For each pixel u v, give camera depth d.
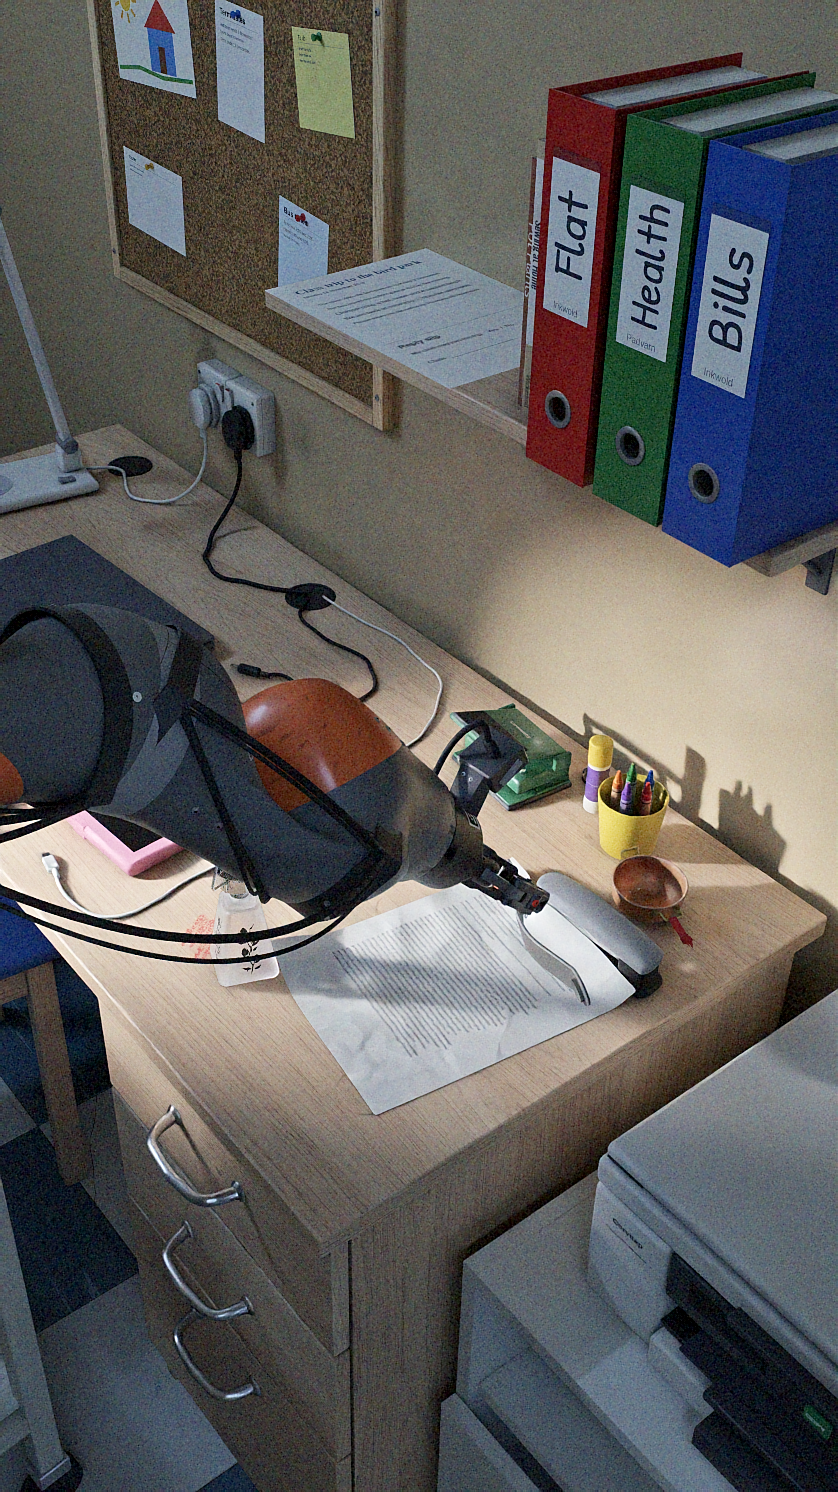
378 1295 1.358
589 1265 1.323
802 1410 1.144
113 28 2.016
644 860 1.556
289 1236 1.342
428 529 1.882
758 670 1.519
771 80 1.156
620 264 1.127
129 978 1.456
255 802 1.062
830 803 1.507
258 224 1.913
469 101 1.552
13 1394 1.679
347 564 2.062
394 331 1.504
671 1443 1.235
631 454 1.234
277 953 0.961
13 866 1.580
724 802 1.631
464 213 1.619
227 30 1.814
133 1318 2.008
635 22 1.350
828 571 1.397
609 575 1.645
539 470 1.674
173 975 1.460
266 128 1.826
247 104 1.837
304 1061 1.378
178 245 2.084
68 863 1.585
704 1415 1.236
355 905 1.048
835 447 1.162
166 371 2.269
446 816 1.237
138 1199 1.690
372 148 1.682
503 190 1.560
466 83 1.546
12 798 0.967
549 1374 1.477
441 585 1.904
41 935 1.929
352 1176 1.279
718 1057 1.565
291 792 1.125
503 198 1.564
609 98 1.132
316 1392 1.440
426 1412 1.537
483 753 1.307
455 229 1.640
